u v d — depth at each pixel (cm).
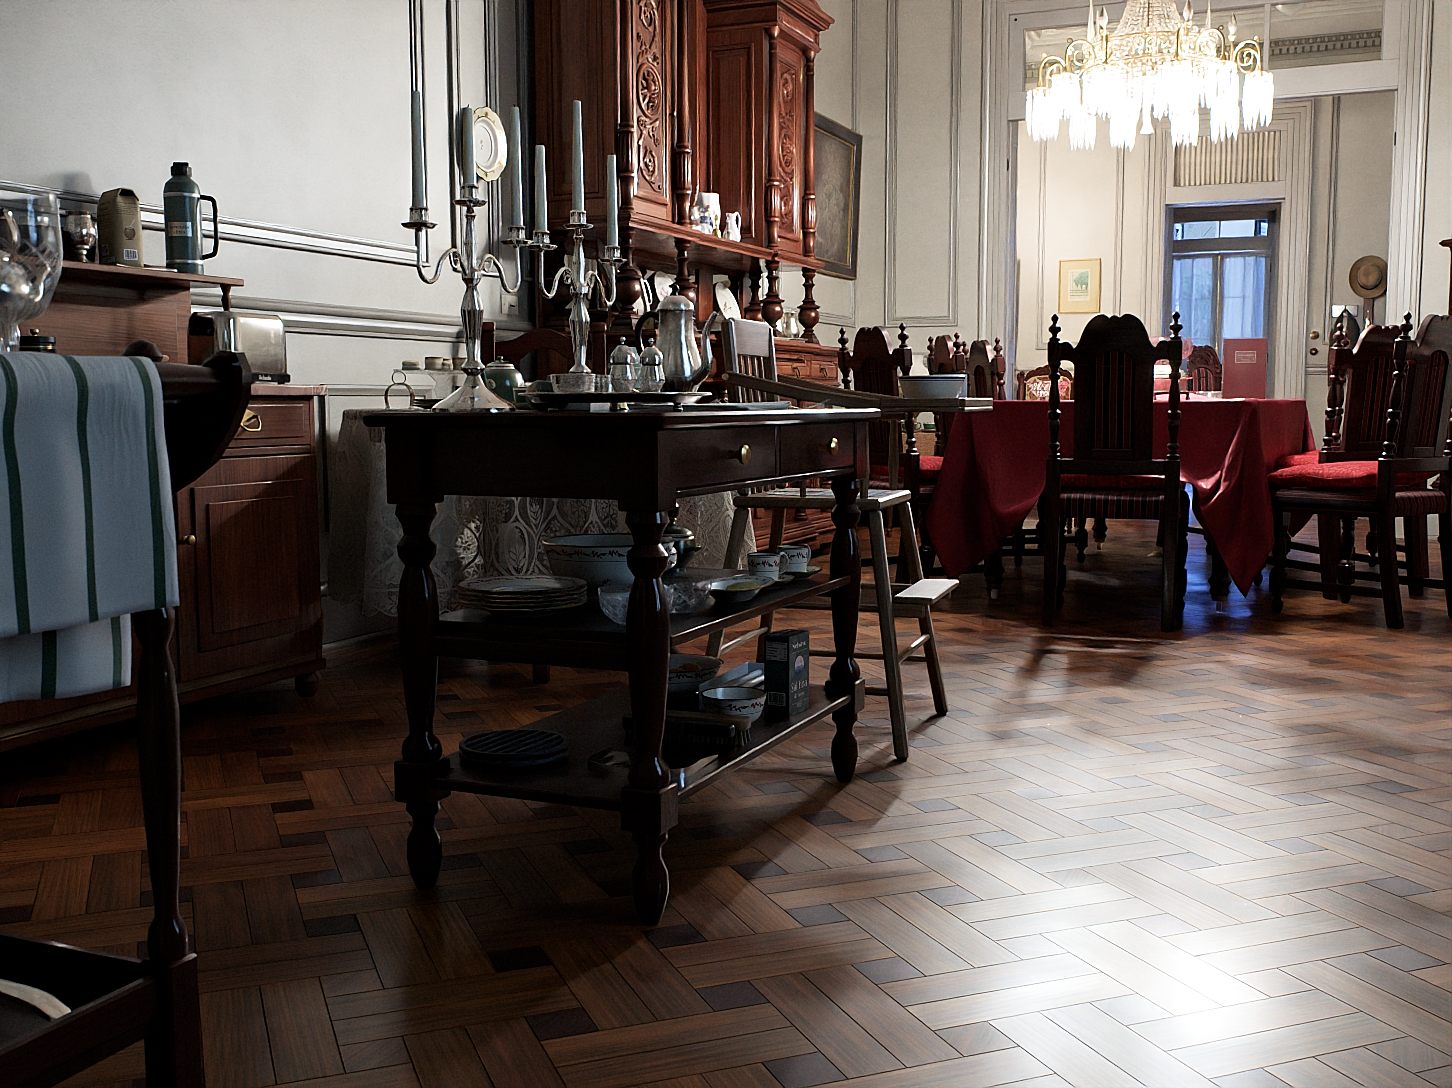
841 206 879.8
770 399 355.5
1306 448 703.7
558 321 554.6
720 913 220.2
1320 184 1221.1
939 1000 188.1
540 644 218.3
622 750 243.9
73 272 341.5
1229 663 427.4
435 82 499.4
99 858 247.5
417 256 219.5
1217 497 497.8
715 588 256.1
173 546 105.7
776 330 678.5
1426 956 202.4
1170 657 437.7
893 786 292.3
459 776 227.3
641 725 211.1
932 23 889.7
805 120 718.6
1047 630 489.7
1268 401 538.6
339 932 212.7
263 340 361.7
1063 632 485.2
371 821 268.9
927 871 239.5
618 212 542.0
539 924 215.7
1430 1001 187.3
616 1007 186.1
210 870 241.0
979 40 879.3
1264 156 1241.8
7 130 343.8
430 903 224.9
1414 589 572.2
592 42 537.9
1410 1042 175.4
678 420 205.3
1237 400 507.6
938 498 549.8
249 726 347.9
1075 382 490.6
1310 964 199.6
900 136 904.3
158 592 105.0
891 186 908.8
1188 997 188.8
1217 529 500.4
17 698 100.0
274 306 426.0
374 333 472.1
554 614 236.1
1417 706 367.0
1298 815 271.1
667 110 573.7
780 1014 183.9
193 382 108.4
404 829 263.8
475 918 218.3
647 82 557.2
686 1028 179.8
